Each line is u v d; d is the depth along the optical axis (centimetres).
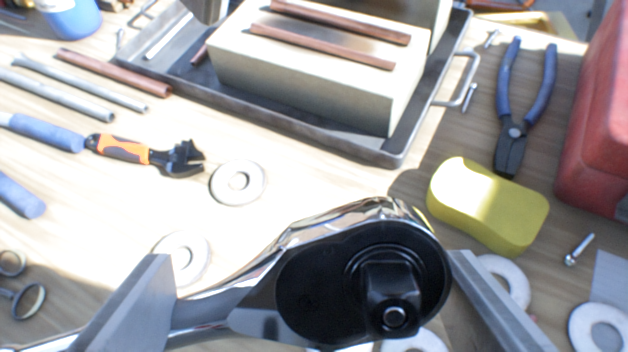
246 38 46.0
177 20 60.0
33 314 36.5
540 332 8.4
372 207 11.6
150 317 10.6
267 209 41.0
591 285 34.4
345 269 11.0
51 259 39.5
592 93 37.9
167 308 12.0
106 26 61.1
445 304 11.8
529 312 33.5
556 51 49.3
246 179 43.3
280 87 46.1
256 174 43.0
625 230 36.9
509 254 35.5
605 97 33.4
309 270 11.2
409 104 47.2
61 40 60.0
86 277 38.2
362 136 45.0
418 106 47.0
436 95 48.1
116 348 8.7
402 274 10.2
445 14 50.2
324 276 11.2
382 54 42.8
